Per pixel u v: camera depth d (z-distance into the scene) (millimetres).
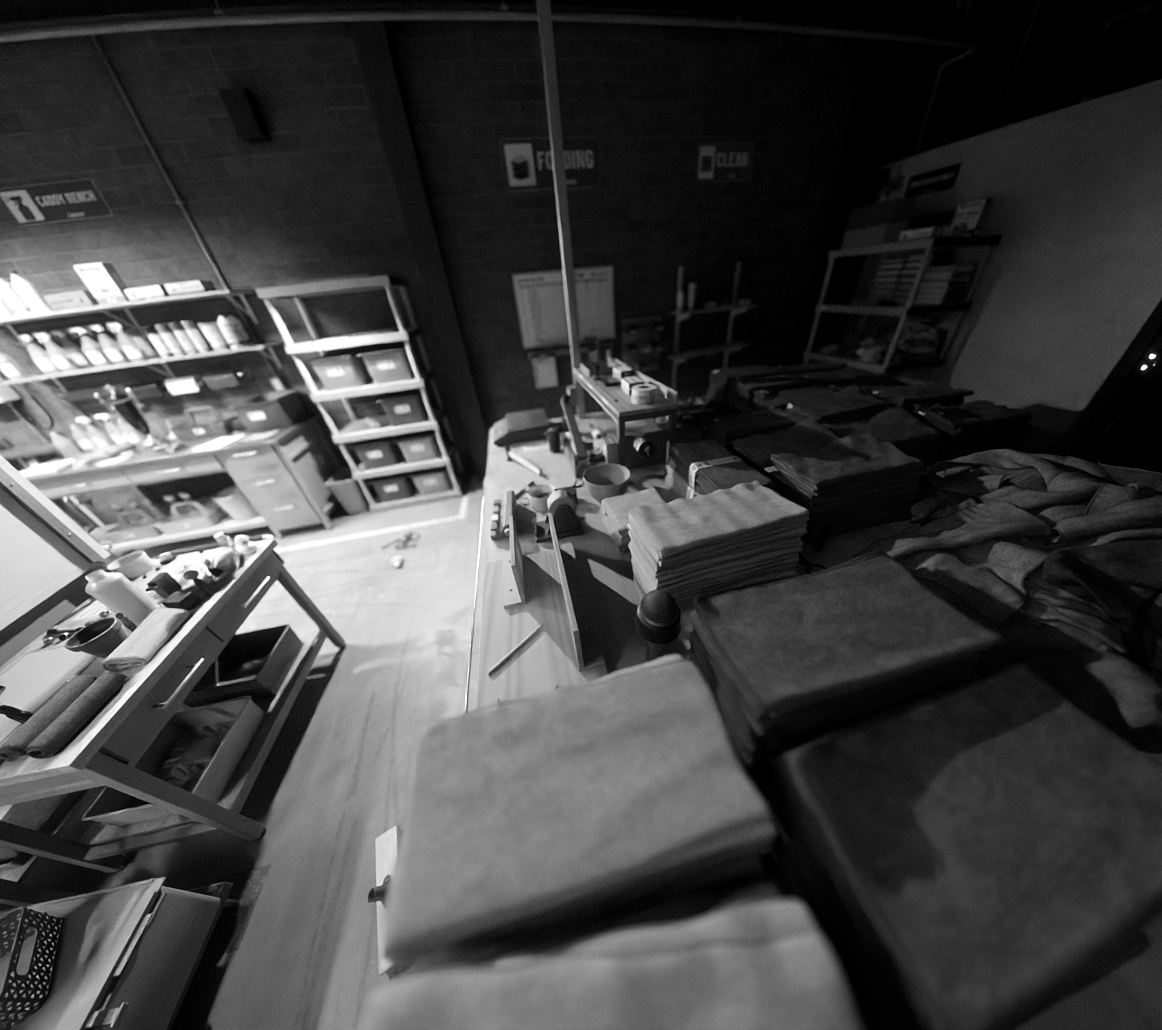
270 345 2506
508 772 379
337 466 3180
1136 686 494
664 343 3288
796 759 360
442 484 3127
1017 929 257
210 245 2245
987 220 2281
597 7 1930
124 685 895
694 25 1944
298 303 2478
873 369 2694
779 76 2393
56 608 1183
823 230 3032
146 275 2247
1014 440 1309
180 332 2304
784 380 1815
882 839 315
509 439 1866
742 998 241
